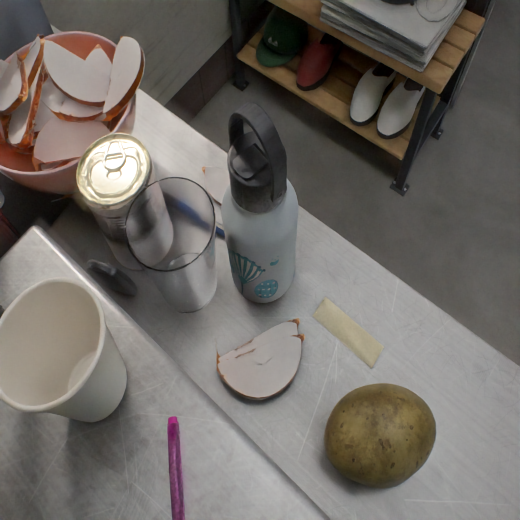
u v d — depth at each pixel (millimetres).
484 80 1788
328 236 497
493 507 376
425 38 1149
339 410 366
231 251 409
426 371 428
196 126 1767
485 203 1542
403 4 1208
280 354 426
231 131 345
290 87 1613
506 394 415
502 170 1597
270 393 410
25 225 521
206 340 453
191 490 330
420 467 355
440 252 1471
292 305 464
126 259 474
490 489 382
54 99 478
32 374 323
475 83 1784
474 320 1366
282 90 1825
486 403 412
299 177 1633
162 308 471
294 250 425
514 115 1703
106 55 495
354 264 481
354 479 356
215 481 332
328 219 1550
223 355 436
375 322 452
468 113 1719
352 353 439
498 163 1611
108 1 1217
